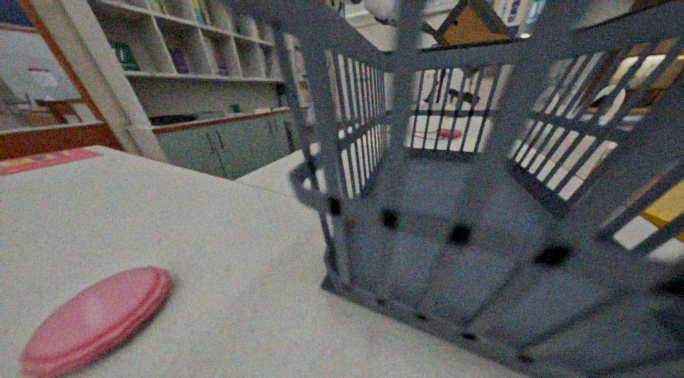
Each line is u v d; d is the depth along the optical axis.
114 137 1.334
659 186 0.150
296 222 0.253
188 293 0.167
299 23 0.051
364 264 0.182
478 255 0.187
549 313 0.138
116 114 1.327
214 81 1.864
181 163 1.381
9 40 3.116
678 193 0.535
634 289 0.057
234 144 1.740
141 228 0.253
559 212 0.231
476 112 0.384
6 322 0.150
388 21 0.741
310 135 2.856
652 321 0.131
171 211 0.288
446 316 0.139
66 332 0.121
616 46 0.217
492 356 0.114
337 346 0.128
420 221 0.075
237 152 1.782
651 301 0.057
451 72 0.378
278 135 2.238
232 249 0.212
